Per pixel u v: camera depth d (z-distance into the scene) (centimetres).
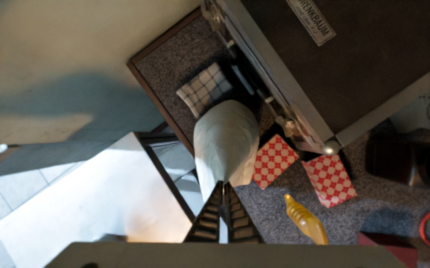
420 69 27.8
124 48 41.1
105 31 34.5
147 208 43.9
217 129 28.8
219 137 26.4
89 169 44.6
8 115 36.9
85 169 44.6
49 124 47.2
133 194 44.1
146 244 7.3
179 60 43.5
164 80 43.6
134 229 43.9
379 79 28.0
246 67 39.2
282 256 6.7
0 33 24.8
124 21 35.2
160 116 99.8
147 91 43.7
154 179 43.9
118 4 31.6
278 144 39.8
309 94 28.4
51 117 45.4
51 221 44.7
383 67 28.0
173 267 6.3
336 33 28.4
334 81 28.3
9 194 128.0
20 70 30.7
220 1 30.1
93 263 6.2
